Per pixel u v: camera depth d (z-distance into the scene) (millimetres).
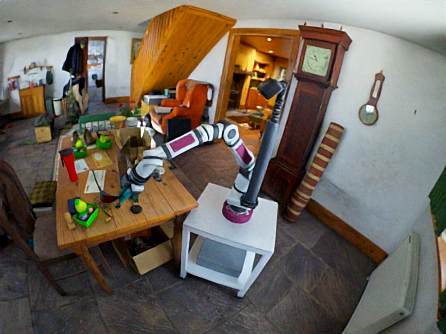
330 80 1482
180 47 2770
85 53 3602
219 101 3173
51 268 989
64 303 810
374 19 931
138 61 3673
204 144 3442
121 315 902
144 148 1151
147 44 3147
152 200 940
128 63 4810
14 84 2855
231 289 1253
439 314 219
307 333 923
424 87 932
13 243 981
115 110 4500
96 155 1197
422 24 554
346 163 1752
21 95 2940
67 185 878
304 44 1588
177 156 2906
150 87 3734
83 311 824
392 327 475
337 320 988
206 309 1083
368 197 1587
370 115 1429
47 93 3686
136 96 4080
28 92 3049
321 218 2068
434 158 973
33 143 2425
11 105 3044
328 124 1841
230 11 2053
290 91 2125
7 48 2257
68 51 3418
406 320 415
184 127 3100
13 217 603
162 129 3053
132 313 940
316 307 1118
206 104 3365
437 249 534
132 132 1331
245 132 4391
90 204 757
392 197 1367
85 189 891
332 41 1333
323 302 1153
